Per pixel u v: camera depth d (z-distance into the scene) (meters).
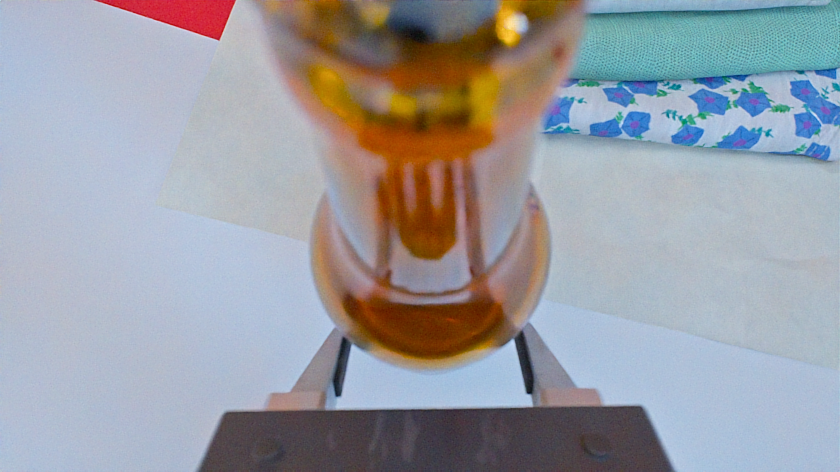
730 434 0.235
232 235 0.261
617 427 0.117
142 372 0.245
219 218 0.263
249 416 0.123
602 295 0.251
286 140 0.274
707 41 0.255
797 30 0.258
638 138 0.262
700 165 0.267
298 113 0.277
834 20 0.259
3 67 0.288
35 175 0.271
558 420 0.119
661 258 0.255
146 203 0.266
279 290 0.254
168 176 0.269
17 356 0.248
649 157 0.268
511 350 0.245
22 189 0.269
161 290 0.255
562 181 0.266
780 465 0.231
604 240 0.258
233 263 0.258
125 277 0.257
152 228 0.263
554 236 0.259
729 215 0.260
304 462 0.111
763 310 0.248
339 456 0.112
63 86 0.284
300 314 0.251
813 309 0.248
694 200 0.262
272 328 0.250
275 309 0.252
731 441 0.234
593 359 0.244
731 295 0.250
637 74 0.259
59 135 0.277
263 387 0.243
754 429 0.235
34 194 0.268
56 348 0.249
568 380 0.149
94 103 0.281
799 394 0.239
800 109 0.258
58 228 0.264
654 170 0.267
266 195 0.266
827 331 0.245
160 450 0.236
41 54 0.289
